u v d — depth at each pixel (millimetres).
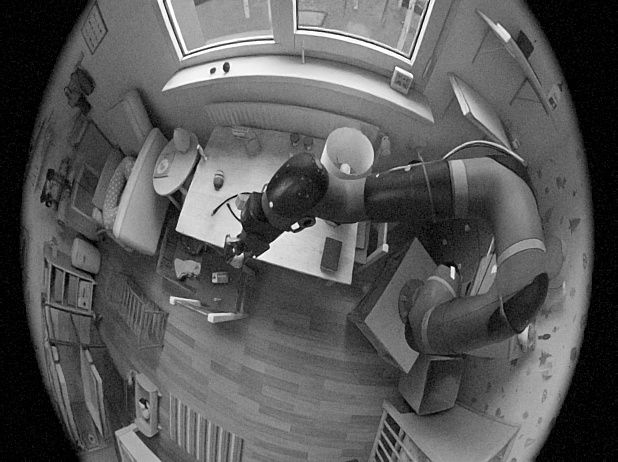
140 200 849
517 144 313
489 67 279
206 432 908
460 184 215
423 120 540
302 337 1135
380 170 1080
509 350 324
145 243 947
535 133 258
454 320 245
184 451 821
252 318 1161
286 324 1156
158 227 1073
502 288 136
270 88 766
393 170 321
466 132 587
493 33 150
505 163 147
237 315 939
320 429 966
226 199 792
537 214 94
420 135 749
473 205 207
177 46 527
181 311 1152
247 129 843
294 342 1127
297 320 1163
